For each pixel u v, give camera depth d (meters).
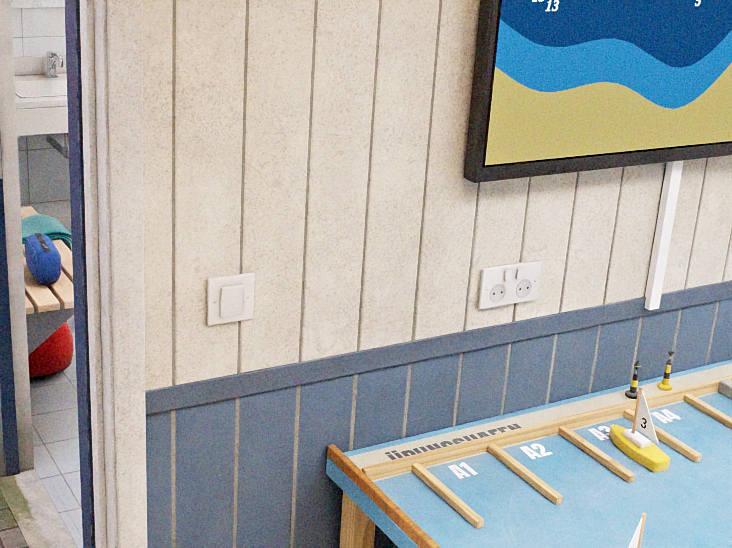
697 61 2.224
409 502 2.017
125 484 1.931
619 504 2.053
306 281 1.993
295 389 2.064
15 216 3.141
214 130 1.801
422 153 2.026
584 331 2.405
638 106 2.184
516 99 2.024
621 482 2.127
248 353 1.983
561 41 2.030
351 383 2.127
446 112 2.022
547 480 2.118
